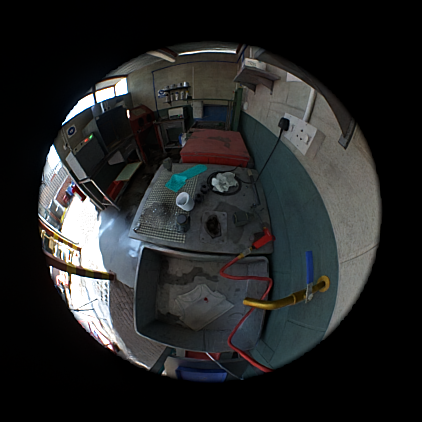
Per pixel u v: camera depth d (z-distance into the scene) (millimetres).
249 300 157
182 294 480
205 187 543
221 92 1264
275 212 454
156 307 411
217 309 434
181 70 676
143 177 1926
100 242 1160
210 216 481
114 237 1248
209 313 419
